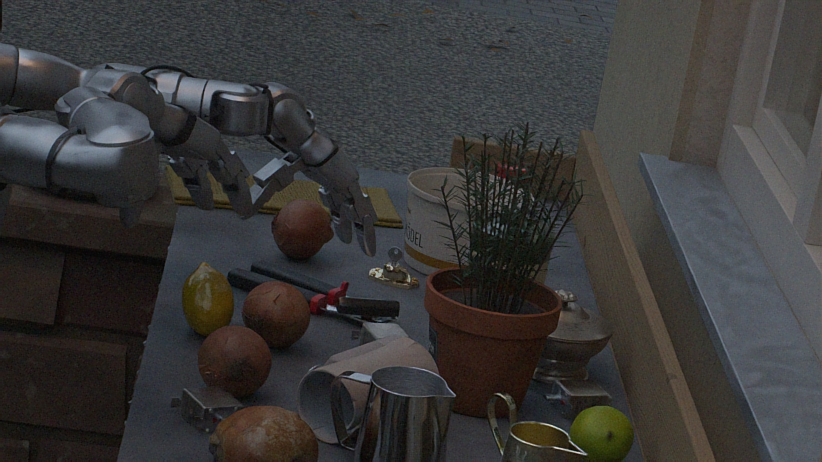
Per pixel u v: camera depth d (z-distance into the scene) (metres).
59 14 7.197
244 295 2.609
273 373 2.401
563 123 7.238
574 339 2.513
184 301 2.444
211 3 7.792
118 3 7.506
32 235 3.198
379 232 2.940
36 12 7.159
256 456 2.108
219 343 2.278
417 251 2.812
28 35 6.870
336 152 2.546
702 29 3.115
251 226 2.852
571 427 2.329
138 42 7.071
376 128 6.701
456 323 2.350
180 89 2.468
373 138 6.590
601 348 2.550
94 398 3.338
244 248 2.766
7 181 2.139
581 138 3.217
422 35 8.014
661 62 3.346
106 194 2.094
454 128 6.892
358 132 6.617
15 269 3.241
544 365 2.541
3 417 3.325
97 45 6.930
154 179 2.116
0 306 3.252
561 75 7.879
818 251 2.604
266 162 3.131
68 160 2.083
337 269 2.765
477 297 2.397
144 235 3.226
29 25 6.986
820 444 2.237
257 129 2.488
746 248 2.837
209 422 2.212
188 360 2.385
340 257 2.811
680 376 2.339
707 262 2.744
